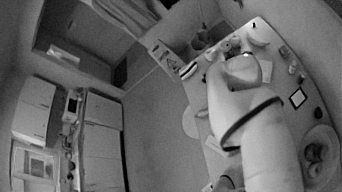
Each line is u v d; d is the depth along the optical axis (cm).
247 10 78.8
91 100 209.7
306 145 31.5
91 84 226.1
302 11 24.3
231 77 22.3
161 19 159.2
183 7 149.4
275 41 54.5
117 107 253.2
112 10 124.6
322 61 24.5
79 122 176.2
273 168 9.3
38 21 104.2
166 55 165.5
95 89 239.7
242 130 15.4
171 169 155.5
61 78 192.4
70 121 192.2
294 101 41.8
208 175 124.3
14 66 126.5
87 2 114.7
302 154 31.7
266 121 12.9
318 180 19.8
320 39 21.0
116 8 124.4
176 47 203.0
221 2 127.4
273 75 52.7
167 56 166.6
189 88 86.2
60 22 221.0
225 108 17.1
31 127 121.3
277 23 49.6
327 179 14.8
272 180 8.6
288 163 8.5
